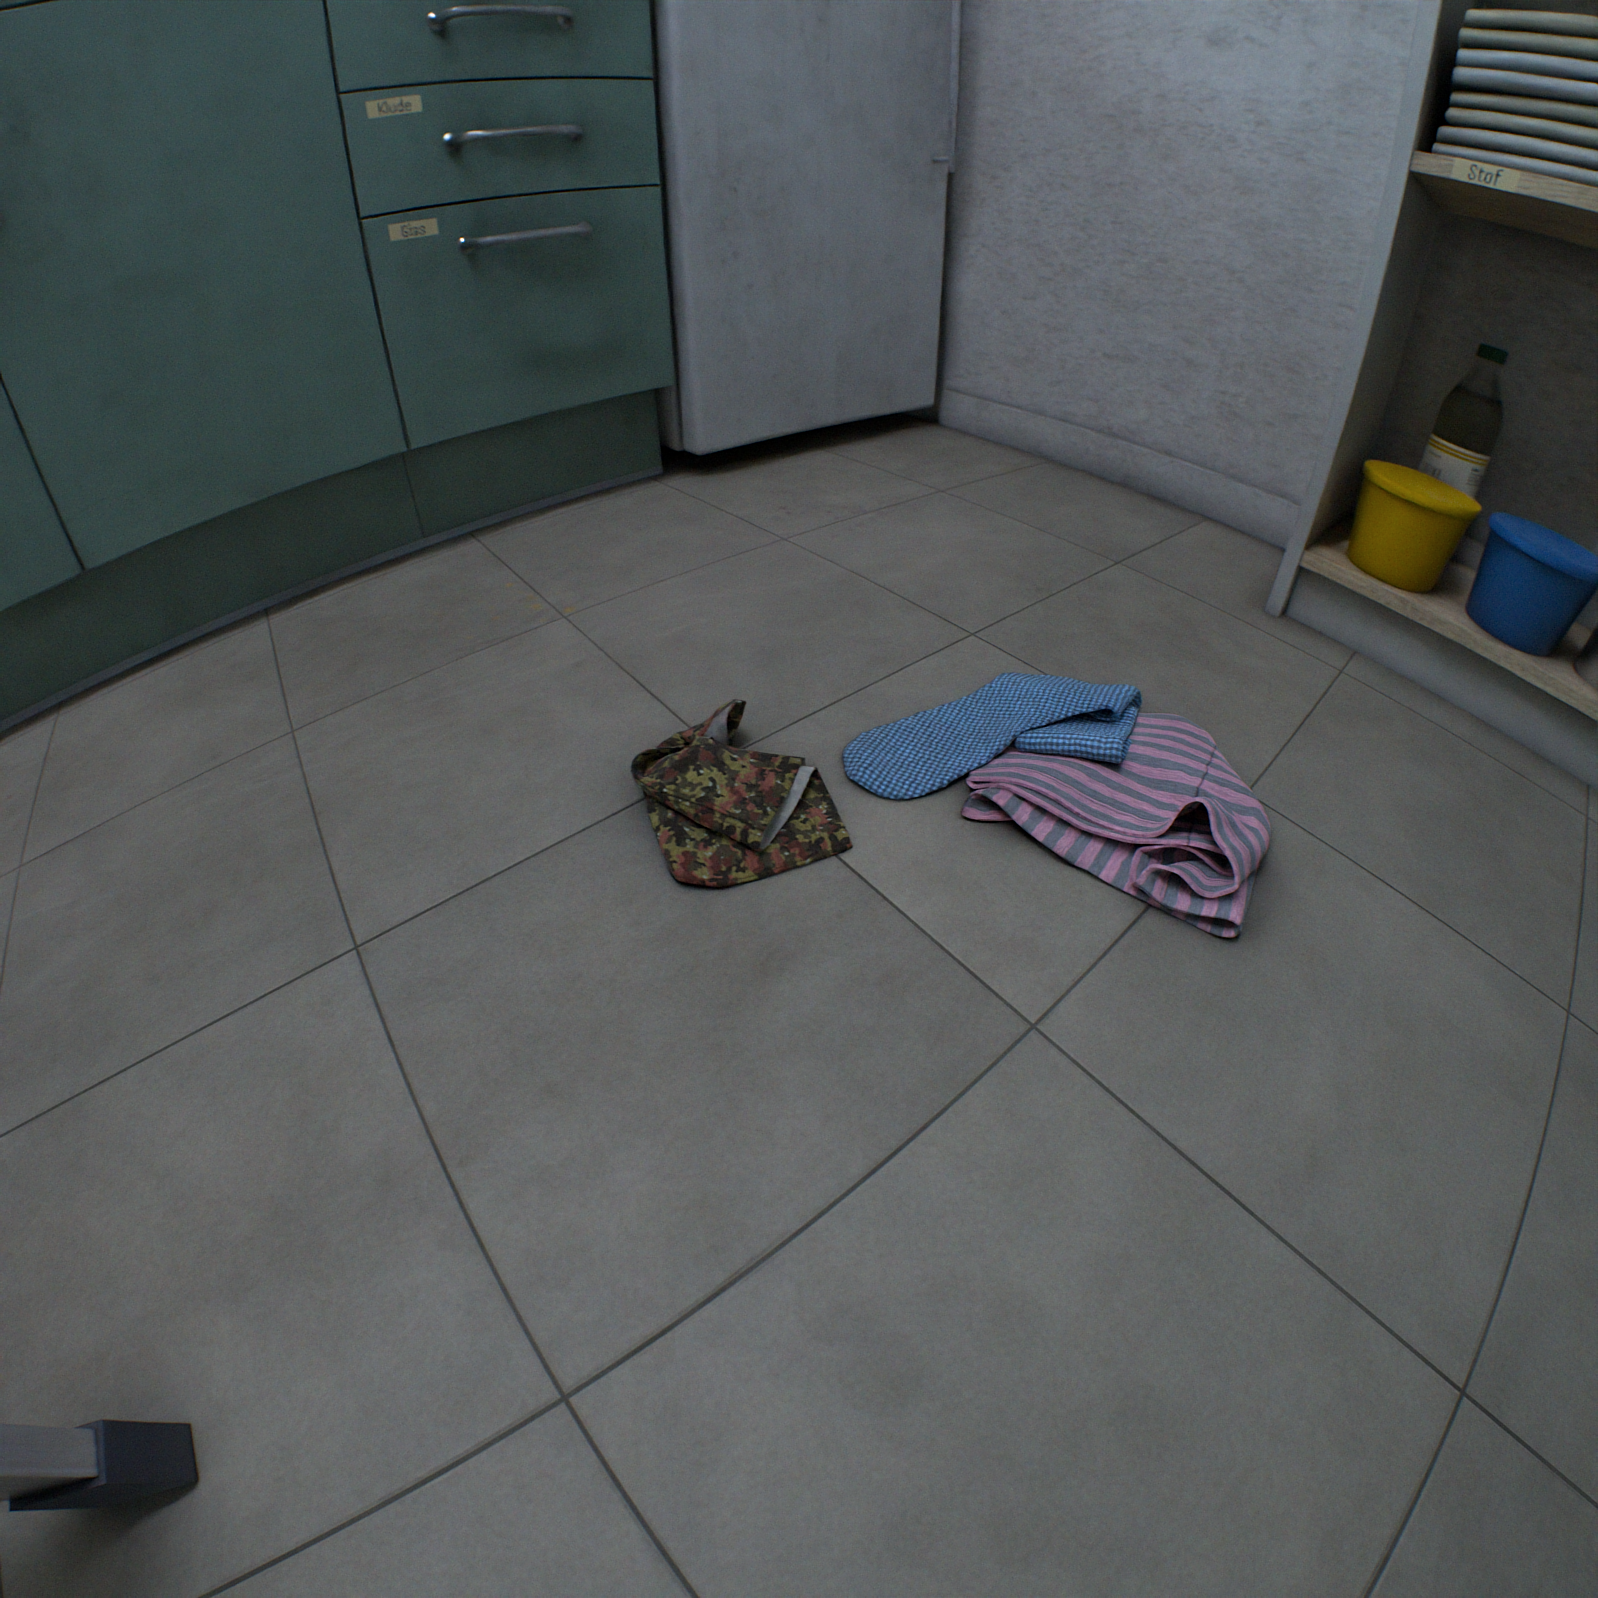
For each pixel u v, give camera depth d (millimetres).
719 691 639
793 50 751
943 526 922
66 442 537
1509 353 555
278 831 514
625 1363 260
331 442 735
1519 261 498
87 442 553
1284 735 578
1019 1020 388
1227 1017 377
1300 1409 215
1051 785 500
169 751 601
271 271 591
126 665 735
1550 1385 188
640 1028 392
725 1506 215
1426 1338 223
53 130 379
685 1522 209
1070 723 567
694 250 856
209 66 434
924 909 452
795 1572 194
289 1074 360
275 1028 382
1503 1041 333
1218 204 751
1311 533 681
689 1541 204
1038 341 1091
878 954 427
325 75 505
